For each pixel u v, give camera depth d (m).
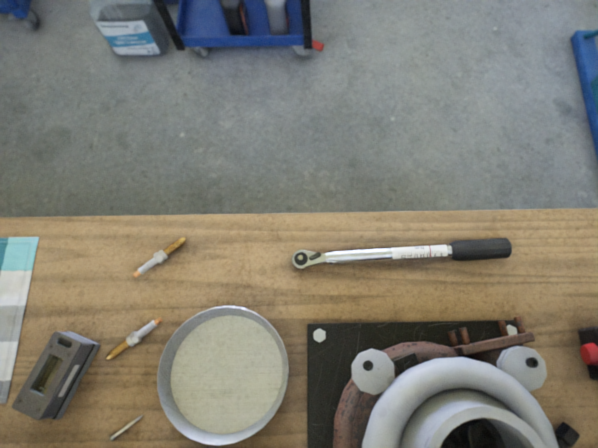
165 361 0.551
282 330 0.588
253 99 1.682
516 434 0.331
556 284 0.609
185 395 0.551
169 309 0.596
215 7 1.665
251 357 0.566
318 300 0.601
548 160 1.609
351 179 1.582
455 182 1.580
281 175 1.585
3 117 1.652
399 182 1.579
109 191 1.562
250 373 0.560
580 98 1.691
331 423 0.542
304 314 0.595
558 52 1.757
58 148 1.614
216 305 0.598
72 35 1.770
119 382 0.566
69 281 0.607
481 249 0.598
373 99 1.685
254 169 1.592
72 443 0.544
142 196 1.557
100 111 1.663
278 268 0.614
